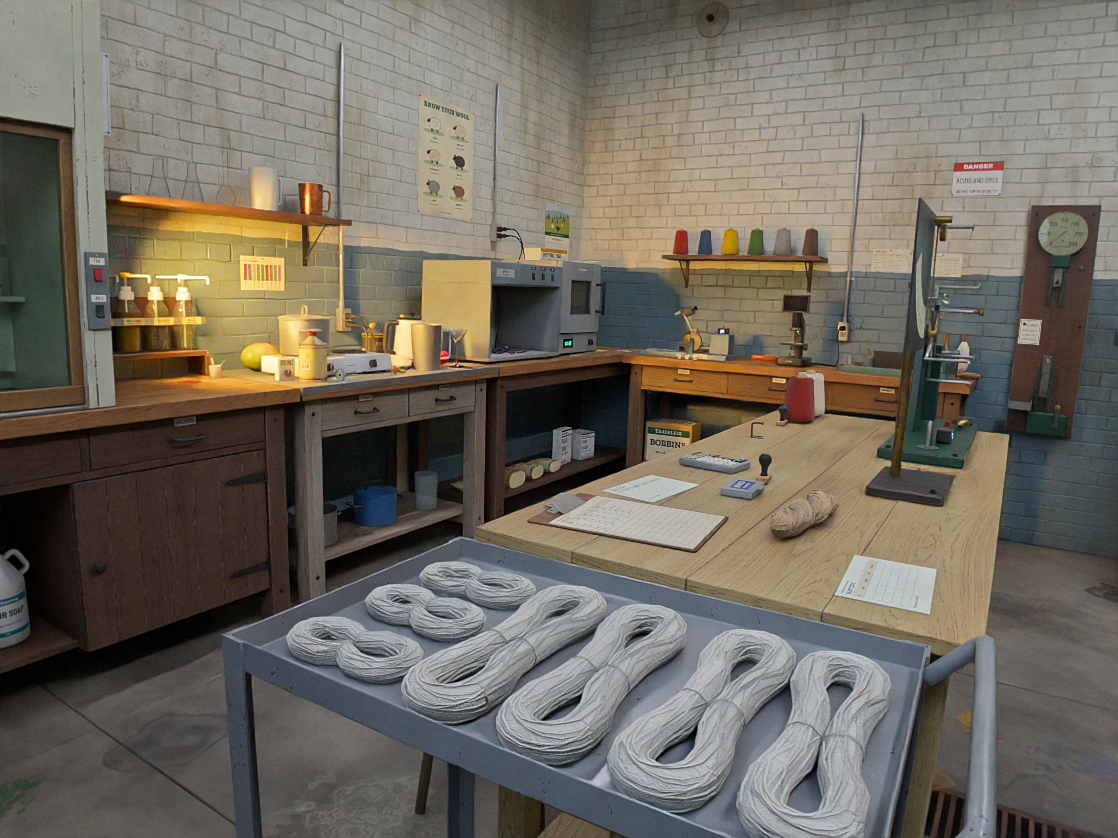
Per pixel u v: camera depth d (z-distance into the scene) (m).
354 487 3.700
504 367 3.577
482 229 4.307
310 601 0.970
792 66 4.330
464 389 3.412
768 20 4.368
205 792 1.791
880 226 4.188
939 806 1.830
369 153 3.519
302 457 2.691
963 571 1.158
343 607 1.024
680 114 4.739
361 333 3.620
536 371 3.815
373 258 3.626
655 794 0.624
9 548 2.320
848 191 4.256
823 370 3.970
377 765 1.940
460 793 1.330
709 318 4.810
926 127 3.992
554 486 4.890
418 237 3.872
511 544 1.268
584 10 4.928
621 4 4.857
